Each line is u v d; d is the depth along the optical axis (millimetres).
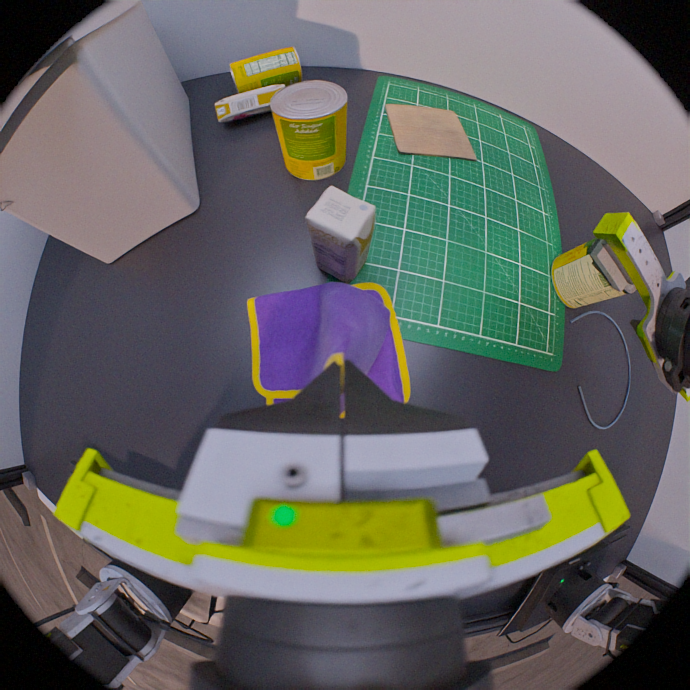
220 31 214
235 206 292
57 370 272
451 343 277
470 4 123
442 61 264
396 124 299
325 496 57
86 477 58
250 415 81
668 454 256
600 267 139
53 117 61
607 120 199
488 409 273
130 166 170
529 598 211
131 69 104
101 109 93
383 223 288
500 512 50
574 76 161
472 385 275
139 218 244
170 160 208
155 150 176
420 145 295
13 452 225
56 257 289
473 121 308
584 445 268
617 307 286
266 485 58
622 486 259
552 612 172
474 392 274
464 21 163
